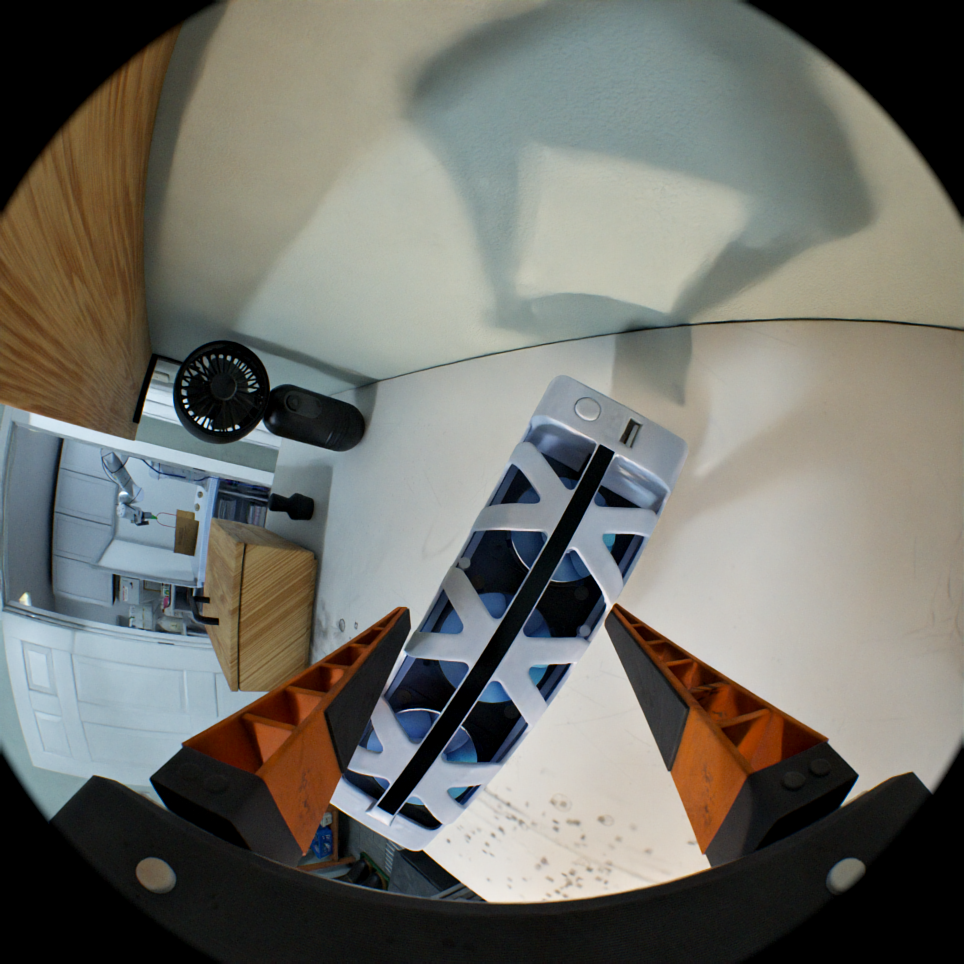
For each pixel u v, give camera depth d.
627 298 0.188
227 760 0.054
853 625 0.106
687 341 0.191
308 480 0.519
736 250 0.122
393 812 0.102
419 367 0.366
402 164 0.118
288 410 0.350
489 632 0.128
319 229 0.165
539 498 0.159
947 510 0.077
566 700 0.201
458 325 0.265
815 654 0.116
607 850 0.149
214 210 0.138
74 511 2.226
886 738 0.072
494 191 0.130
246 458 1.647
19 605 0.772
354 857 1.732
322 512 0.465
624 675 0.182
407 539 0.331
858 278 0.095
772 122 0.054
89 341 0.127
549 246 0.161
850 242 0.081
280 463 0.637
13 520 1.224
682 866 0.116
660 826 0.136
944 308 0.067
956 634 0.059
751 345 0.164
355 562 0.386
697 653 0.158
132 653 1.170
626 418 0.157
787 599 0.133
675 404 0.192
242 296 0.244
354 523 0.401
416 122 0.095
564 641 0.126
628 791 0.157
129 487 1.814
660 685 0.083
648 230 0.131
